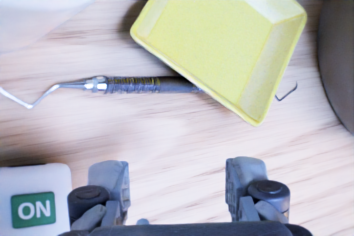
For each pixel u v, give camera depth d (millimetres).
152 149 297
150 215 293
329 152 360
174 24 298
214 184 314
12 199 243
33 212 246
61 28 277
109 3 291
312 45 360
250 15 326
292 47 316
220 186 316
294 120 347
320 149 356
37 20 192
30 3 174
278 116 341
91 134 280
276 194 163
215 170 315
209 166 314
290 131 345
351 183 368
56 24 213
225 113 322
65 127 274
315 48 361
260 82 310
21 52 266
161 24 294
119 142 288
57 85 268
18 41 230
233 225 84
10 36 217
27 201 245
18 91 264
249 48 320
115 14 292
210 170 314
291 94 348
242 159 185
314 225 349
